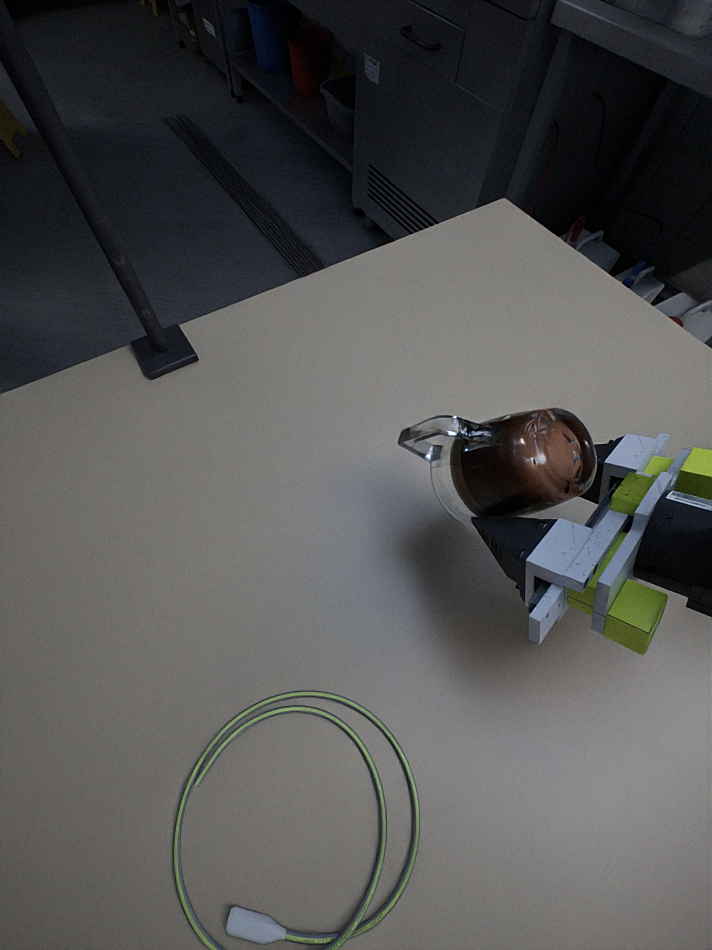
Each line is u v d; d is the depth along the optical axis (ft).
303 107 7.016
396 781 1.031
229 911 0.917
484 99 3.787
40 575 1.242
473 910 0.927
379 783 1.015
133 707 1.090
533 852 0.976
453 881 0.948
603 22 2.941
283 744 1.061
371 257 1.970
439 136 4.386
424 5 3.859
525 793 1.027
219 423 1.511
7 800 0.996
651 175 5.023
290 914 0.917
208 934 0.892
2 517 1.324
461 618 1.215
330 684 1.126
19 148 7.395
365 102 5.069
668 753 1.074
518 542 0.839
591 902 0.939
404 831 0.987
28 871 0.939
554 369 1.672
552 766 1.054
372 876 0.940
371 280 1.894
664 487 0.798
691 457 0.883
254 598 1.226
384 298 1.841
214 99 8.439
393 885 0.943
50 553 1.274
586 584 0.722
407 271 1.930
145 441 1.467
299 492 1.390
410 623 1.205
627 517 0.805
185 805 0.990
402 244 2.022
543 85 3.521
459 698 1.119
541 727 1.093
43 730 1.063
